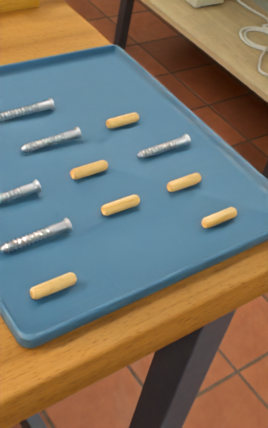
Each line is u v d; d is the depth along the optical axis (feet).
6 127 1.652
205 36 6.473
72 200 1.499
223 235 1.506
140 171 1.622
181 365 1.888
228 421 4.329
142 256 1.410
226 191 1.627
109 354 1.246
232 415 4.368
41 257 1.354
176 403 2.038
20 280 1.299
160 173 1.631
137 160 1.652
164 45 7.961
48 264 1.344
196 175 1.606
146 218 1.500
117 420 4.185
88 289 1.315
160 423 2.106
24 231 1.399
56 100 1.780
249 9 7.124
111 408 4.240
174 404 2.032
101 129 1.721
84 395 4.273
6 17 2.084
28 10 2.145
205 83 7.479
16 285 1.288
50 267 1.339
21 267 1.324
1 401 1.115
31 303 1.263
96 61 1.969
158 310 1.321
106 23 8.100
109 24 8.095
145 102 1.854
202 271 1.424
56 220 1.442
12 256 1.341
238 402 4.450
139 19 8.344
